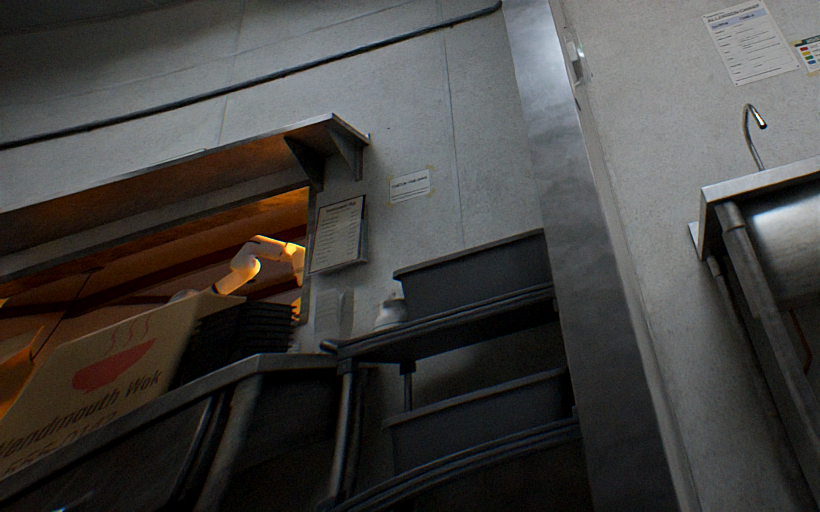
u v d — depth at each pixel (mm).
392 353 1593
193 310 1597
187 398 1386
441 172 2268
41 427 1528
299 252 2383
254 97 2700
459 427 1381
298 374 1581
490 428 1371
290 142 2223
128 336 1595
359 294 2054
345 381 1460
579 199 1056
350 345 1496
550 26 1308
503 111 2372
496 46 2581
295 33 2892
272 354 1436
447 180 2242
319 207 2291
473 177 2226
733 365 1699
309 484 1778
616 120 2239
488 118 2368
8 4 3088
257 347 1537
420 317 1555
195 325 1587
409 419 1404
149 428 1398
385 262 2103
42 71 3039
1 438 1536
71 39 3154
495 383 1801
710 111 2180
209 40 2989
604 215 1055
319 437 1673
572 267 989
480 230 2097
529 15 1340
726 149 2081
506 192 2161
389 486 1316
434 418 1397
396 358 1690
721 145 2093
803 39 2275
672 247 1924
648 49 2401
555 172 1096
